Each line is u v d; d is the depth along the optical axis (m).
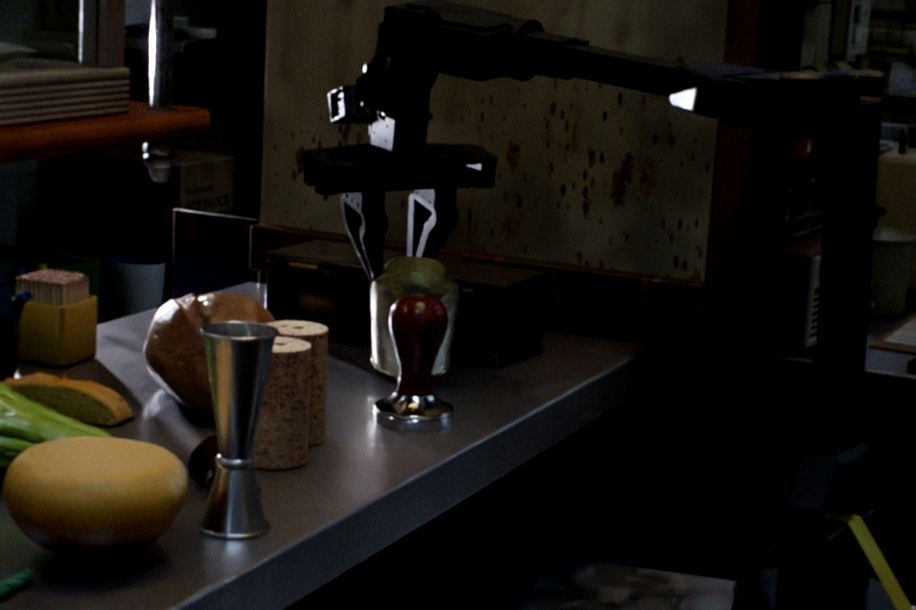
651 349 1.629
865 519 1.278
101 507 0.967
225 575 1.001
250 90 4.542
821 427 1.240
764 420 1.750
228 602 1.000
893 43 4.469
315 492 1.156
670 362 1.649
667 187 1.623
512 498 1.739
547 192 1.672
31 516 0.975
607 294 1.644
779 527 2.166
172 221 4.413
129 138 1.566
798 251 2.126
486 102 1.682
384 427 1.315
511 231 1.693
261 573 1.029
